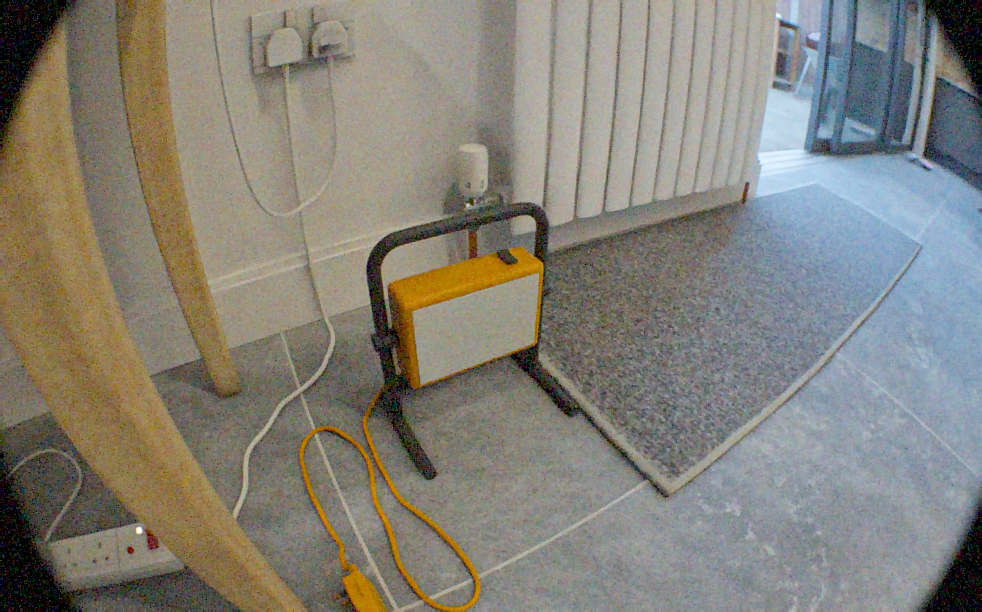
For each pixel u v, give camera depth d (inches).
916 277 37.40
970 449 18.18
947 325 30.05
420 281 19.72
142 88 13.77
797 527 17.26
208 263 24.42
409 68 25.12
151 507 7.29
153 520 7.45
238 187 23.37
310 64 22.00
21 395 18.30
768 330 29.37
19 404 18.32
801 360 26.58
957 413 21.12
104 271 6.24
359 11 21.68
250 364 26.17
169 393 23.51
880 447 20.29
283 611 11.79
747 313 31.03
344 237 28.71
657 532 18.13
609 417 23.37
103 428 5.96
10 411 17.85
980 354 26.15
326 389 24.92
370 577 16.29
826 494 18.48
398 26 23.32
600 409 23.83
